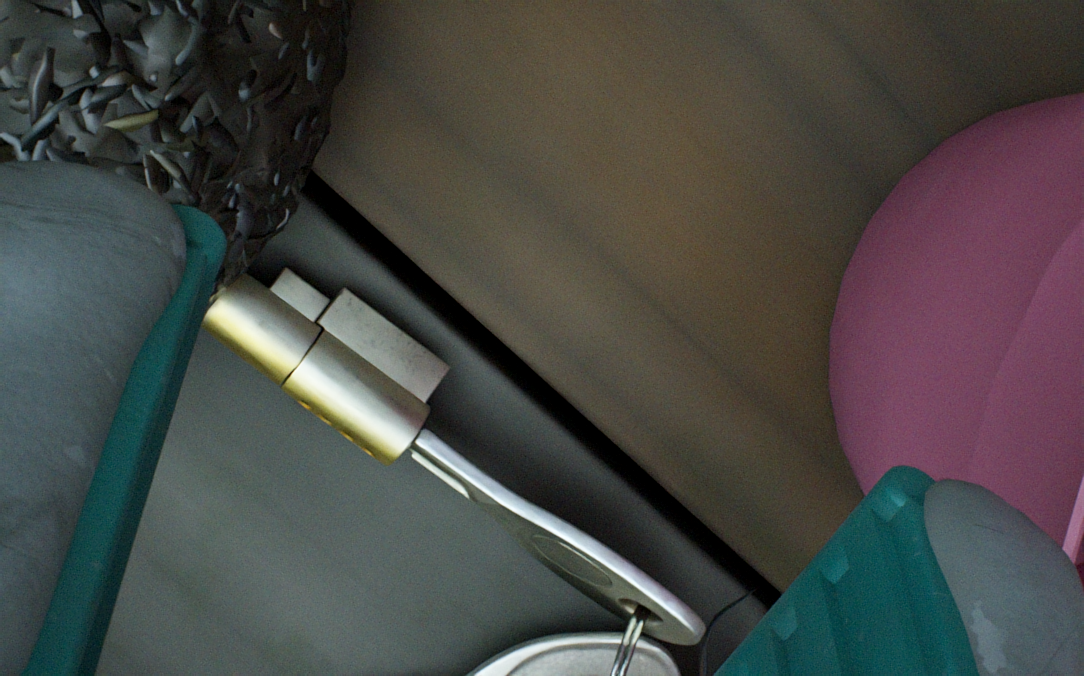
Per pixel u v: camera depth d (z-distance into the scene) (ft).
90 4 0.495
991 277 0.511
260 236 0.603
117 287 0.214
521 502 0.654
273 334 0.637
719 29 0.675
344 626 0.706
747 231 0.697
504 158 0.671
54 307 0.207
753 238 0.699
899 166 0.703
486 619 0.717
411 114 0.660
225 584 0.692
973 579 0.257
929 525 0.267
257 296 0.639
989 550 0.262
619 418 0.707
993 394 0.438
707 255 0.697
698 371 0.708
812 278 0.708
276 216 0.599
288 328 0.640
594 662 0.709
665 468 0.716
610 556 0.641
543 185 0.677
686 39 0.673
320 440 0.685
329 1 0.582
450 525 0.704
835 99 0.691
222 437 0.676
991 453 0.433
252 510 0.686
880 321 0.623
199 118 0.535
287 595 0.698
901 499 0.272
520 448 0.702
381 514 0.697
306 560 0.696
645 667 0.713
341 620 0.705
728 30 0.675
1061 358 0.408
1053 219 0.488
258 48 0.548
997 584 0.257
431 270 0.678
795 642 0.291
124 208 0.228
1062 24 0.702
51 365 0.199
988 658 0.245
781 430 0.722
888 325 0.610
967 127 0.705
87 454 0.192
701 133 0.684
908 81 0.695
